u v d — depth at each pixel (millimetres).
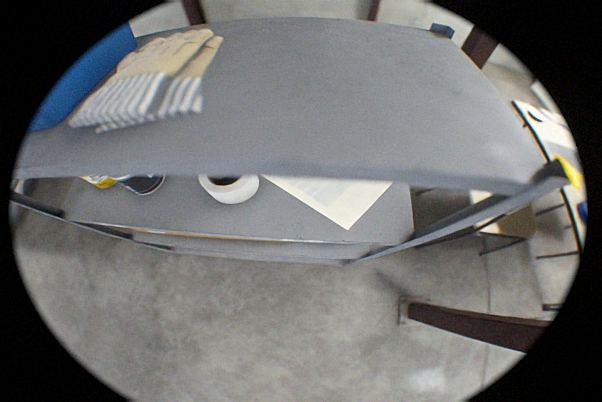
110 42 224
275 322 1138
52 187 1551
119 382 932
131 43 268
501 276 1182
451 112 190
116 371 965
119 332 1082
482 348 999
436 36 285
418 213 1382
